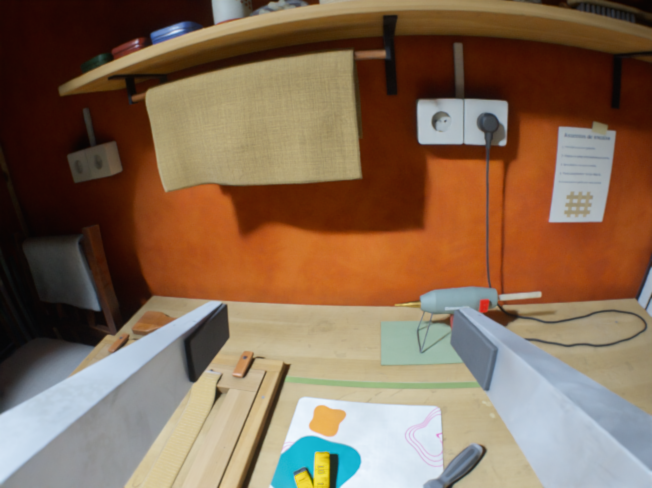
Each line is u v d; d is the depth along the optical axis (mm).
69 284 768
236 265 802
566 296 678
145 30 560
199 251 804
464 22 383
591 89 464
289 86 452
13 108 697
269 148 506
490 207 623
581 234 602
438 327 645
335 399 513
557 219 599
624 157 502
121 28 561
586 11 295
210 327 94
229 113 483
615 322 549
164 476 380
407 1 333
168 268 852
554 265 649
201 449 409
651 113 442
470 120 517
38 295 849
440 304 546
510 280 689
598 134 498
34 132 726
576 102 484
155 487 361
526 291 693
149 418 59
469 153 583
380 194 656
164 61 469
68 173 770
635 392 384
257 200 710
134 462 51
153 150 694
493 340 79
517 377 64
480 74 509
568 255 631
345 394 521
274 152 508
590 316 586
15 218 913
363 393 519
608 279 633
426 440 416
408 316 694
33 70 631
